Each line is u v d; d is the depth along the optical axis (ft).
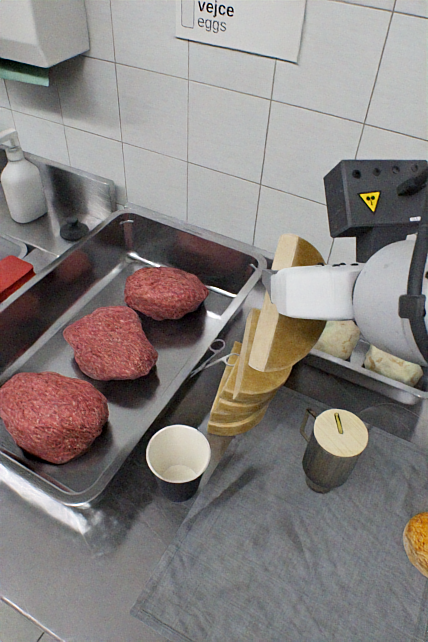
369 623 1.815
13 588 1.856
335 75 2.269
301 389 2.586
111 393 2.506
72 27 2.630
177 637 1.764
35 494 2.128
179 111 2.813
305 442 2.359
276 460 2.287
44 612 1.803
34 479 1.836
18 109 3.442
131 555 1.967
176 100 2.776
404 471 2.269
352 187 1.043
